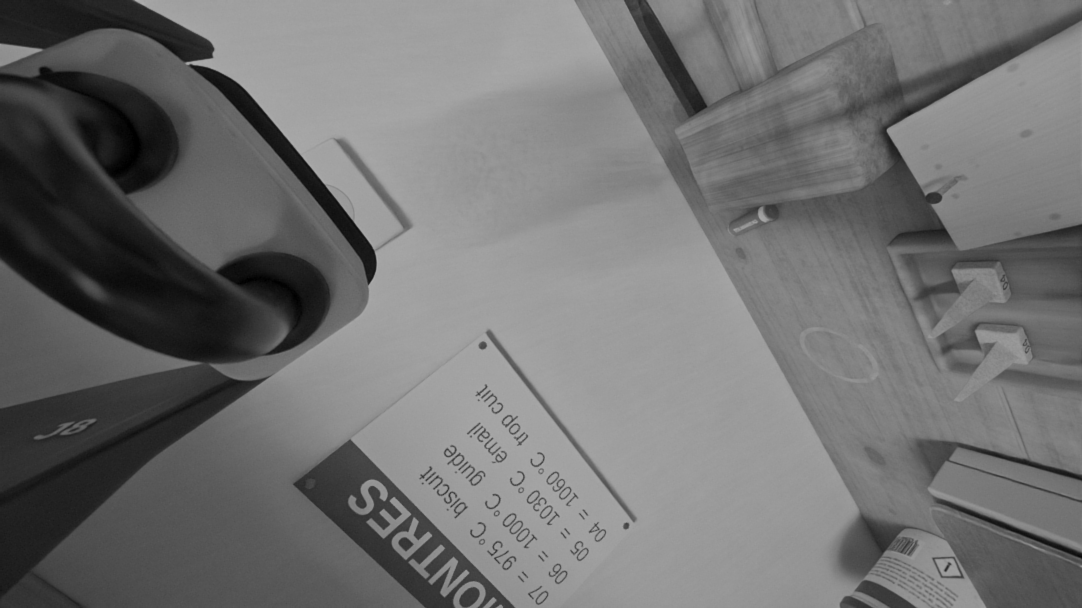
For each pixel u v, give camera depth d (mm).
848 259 317
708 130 272
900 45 212
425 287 333
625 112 396
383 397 324
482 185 347
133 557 270
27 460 59
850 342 369
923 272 272
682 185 411
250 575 295
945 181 188
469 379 343
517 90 355
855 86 204
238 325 51
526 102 359
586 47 378
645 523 423
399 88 320
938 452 371
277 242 75
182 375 84
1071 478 281
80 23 63
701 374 443
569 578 385
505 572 361
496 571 358
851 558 551
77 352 256
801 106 215
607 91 388
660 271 418
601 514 396
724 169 280
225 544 289
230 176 70
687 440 439
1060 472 292
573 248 381
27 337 248
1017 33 179
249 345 54
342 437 314
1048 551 260
